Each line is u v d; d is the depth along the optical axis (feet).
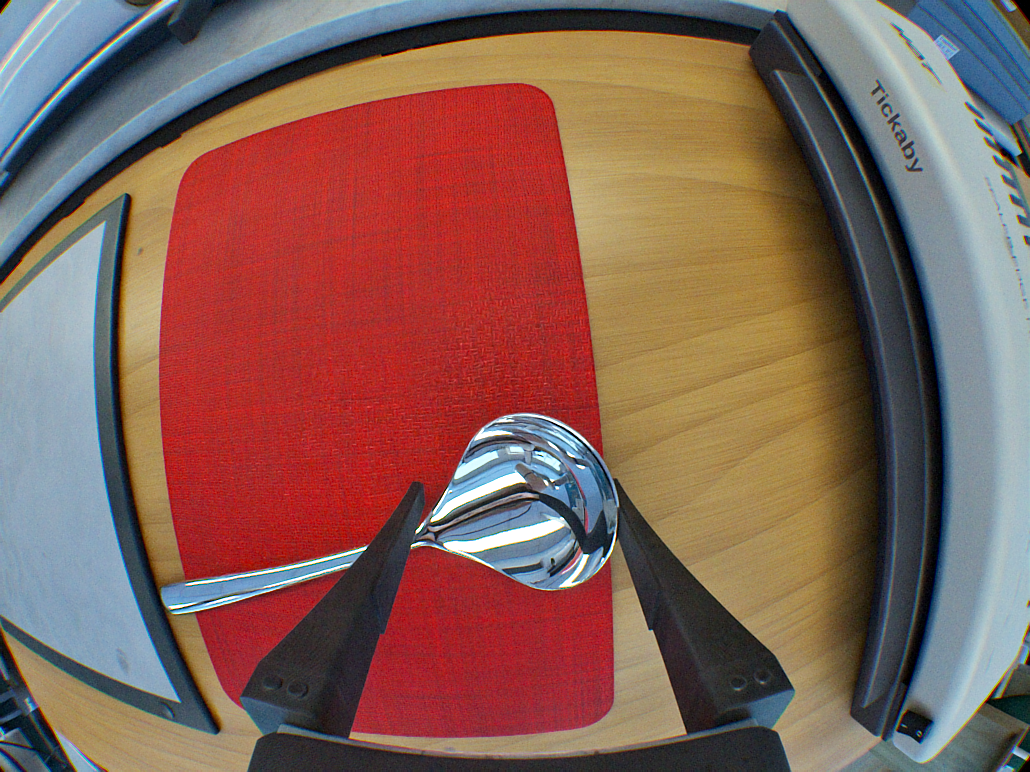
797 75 0.495
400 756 0.173
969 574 0.326
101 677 0.541
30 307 0.589
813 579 0.605
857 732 0.579
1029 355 0.273
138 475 0.602
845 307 0.632
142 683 0.546
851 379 0.625
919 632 0.443
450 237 0.624
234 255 0.621
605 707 0.587
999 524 0.281
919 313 0.473
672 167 0.640
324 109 0.642
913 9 0.465
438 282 0.620
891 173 0.419
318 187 0.628
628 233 0.632
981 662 0.246
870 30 0.307
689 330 0.625
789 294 0.631
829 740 0.580
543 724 0.584
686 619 0.293
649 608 0.358
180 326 0.614
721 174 0.641
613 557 0.606
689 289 0.629
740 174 0.642
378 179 0.629
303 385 0.611
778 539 0.609
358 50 0.846
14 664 2.980
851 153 0.488
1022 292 0.279
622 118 0.645
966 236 0.309
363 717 0.581
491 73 0.648
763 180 0.643
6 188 0.643
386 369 0.613
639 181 0.638
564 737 0.587
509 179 0.630
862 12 0.304
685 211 0.636
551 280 0.622
